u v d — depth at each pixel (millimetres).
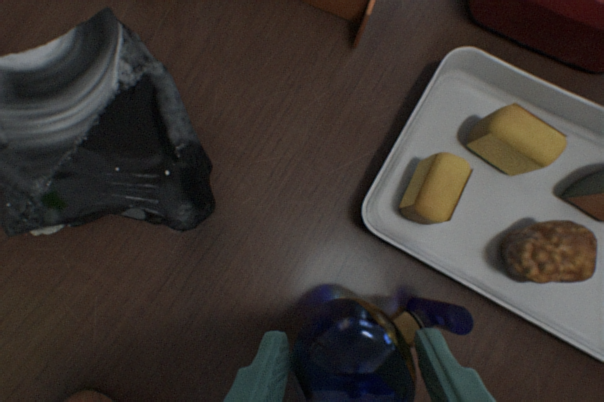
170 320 214
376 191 227
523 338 230
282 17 241
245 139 230
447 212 199
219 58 235
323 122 236
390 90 242
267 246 223
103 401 198
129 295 214
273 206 226
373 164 235
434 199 199
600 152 244
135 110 186
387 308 225
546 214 237
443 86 241
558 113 238
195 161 206
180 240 219
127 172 198
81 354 209
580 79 252
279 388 163
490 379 225
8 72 193
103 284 213
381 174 211
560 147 208
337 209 230
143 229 219
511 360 228
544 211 237
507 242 225
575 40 232
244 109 232
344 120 237
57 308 210
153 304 214
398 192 231
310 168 231
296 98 236
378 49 244
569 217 238
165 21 234
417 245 227
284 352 180
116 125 188
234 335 216
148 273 216
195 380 212
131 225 218
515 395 226
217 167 226
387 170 229
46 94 192
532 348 229
